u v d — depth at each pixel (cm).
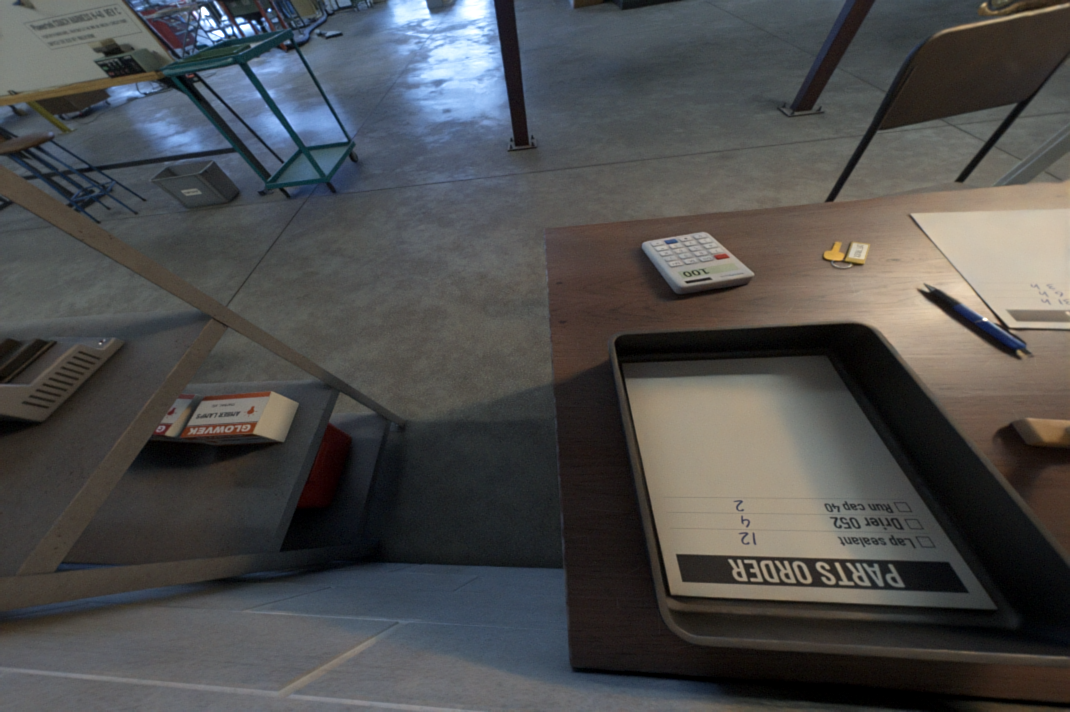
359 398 95.7
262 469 74.1
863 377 36.1
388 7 869.4
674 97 272.0
